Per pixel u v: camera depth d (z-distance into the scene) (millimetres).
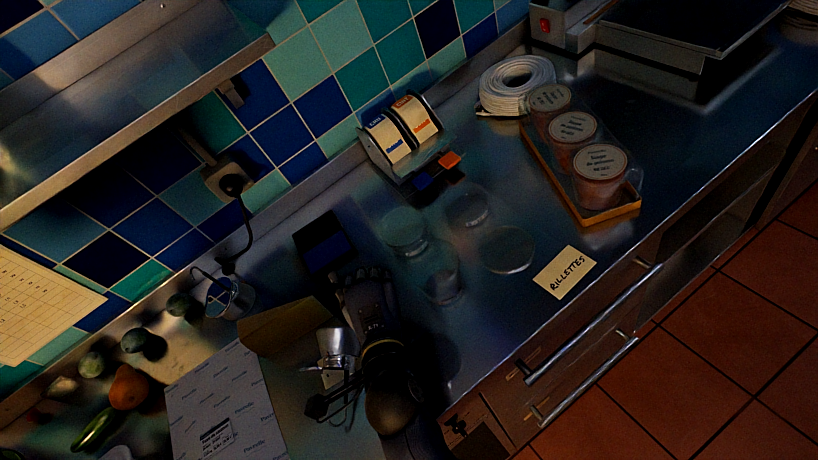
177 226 864
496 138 908
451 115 1004
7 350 811
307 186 962
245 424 688
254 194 921
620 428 1267
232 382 757
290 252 912
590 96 889
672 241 1049
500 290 696
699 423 1212
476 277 725
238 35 518
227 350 809
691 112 779
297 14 758
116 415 808
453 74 1010
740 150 701
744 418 1185
